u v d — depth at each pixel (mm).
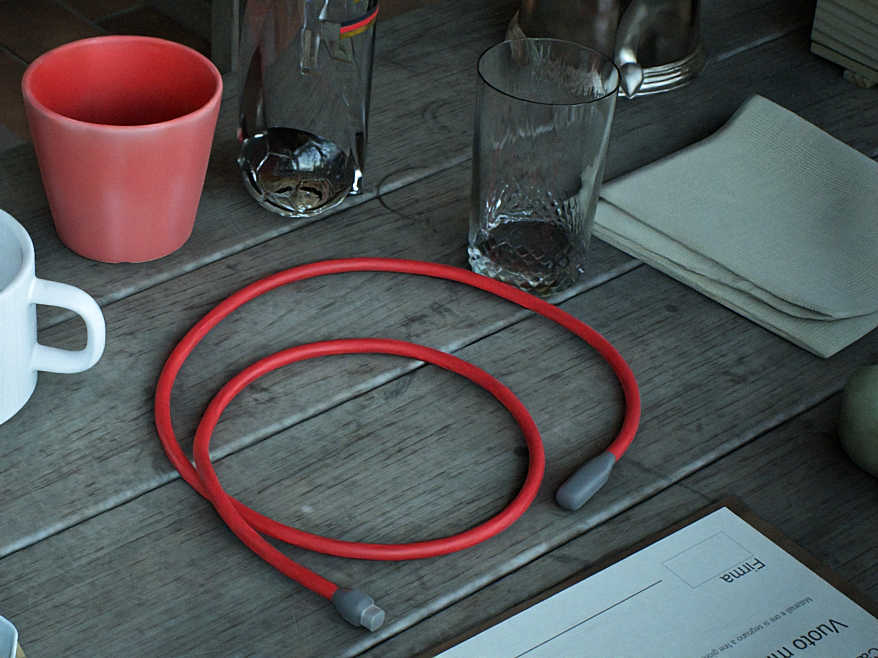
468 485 1017
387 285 1158
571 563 971
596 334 1106
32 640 925
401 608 945
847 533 990
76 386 1078
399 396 1075
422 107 1322
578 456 1036
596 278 1167
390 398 1073
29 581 957
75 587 954
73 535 983
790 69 1375
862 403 1001
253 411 1063
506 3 1445
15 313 1024
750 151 1256
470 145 1284
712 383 1087
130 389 1077
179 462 1017
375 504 1005
